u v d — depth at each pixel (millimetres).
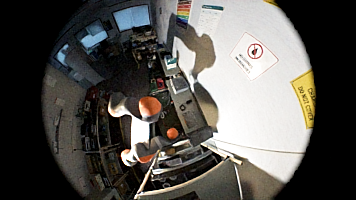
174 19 535
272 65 90
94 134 678
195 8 237
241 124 296
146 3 1241
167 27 833
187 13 324
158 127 1629
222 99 423
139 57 2515
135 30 2275
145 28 2503
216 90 457
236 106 319
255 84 183
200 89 672
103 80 2019
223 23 180
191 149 948
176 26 580
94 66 1250
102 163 503
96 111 875
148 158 423
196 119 754
